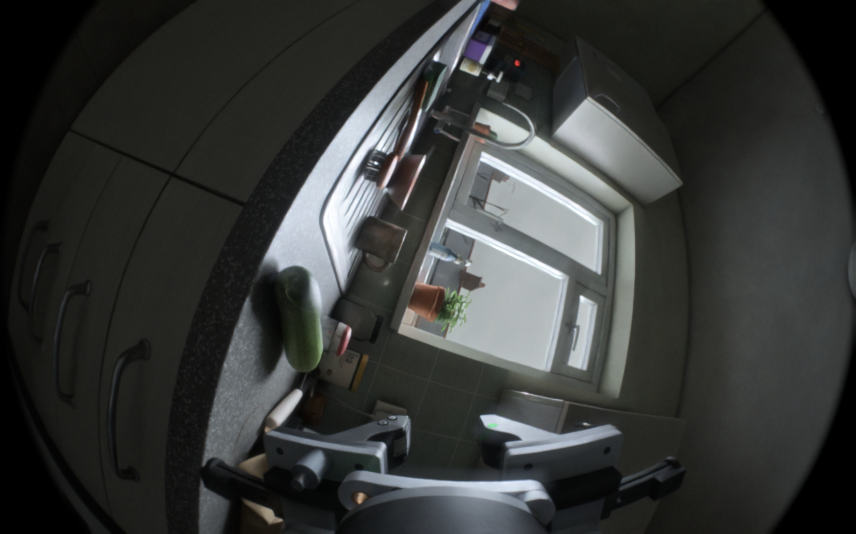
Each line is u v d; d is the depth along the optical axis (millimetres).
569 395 873
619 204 1286
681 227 1391
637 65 1541
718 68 873
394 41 262
